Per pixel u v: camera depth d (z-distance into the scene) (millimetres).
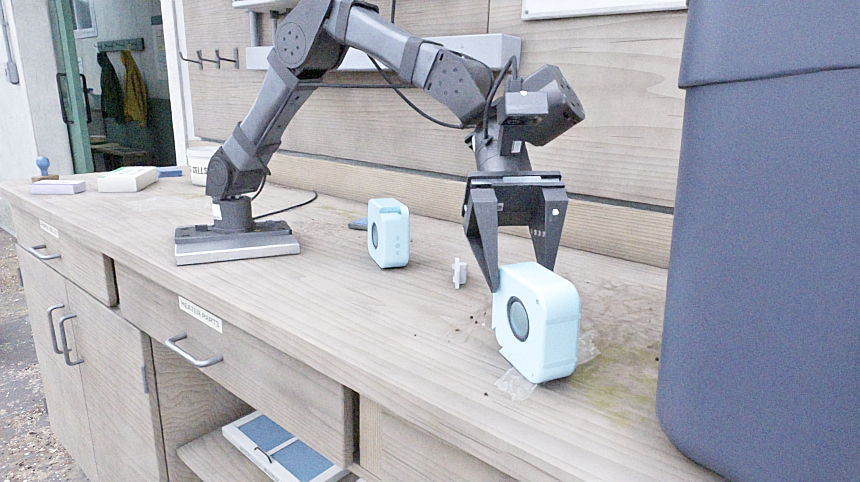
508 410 449
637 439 416
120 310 1040
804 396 308
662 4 786
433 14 1070
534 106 486
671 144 827
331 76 1302
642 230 861
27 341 2315
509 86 505
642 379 507
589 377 507
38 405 1861
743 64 299
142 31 5204
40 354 1506
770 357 318
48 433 1714
